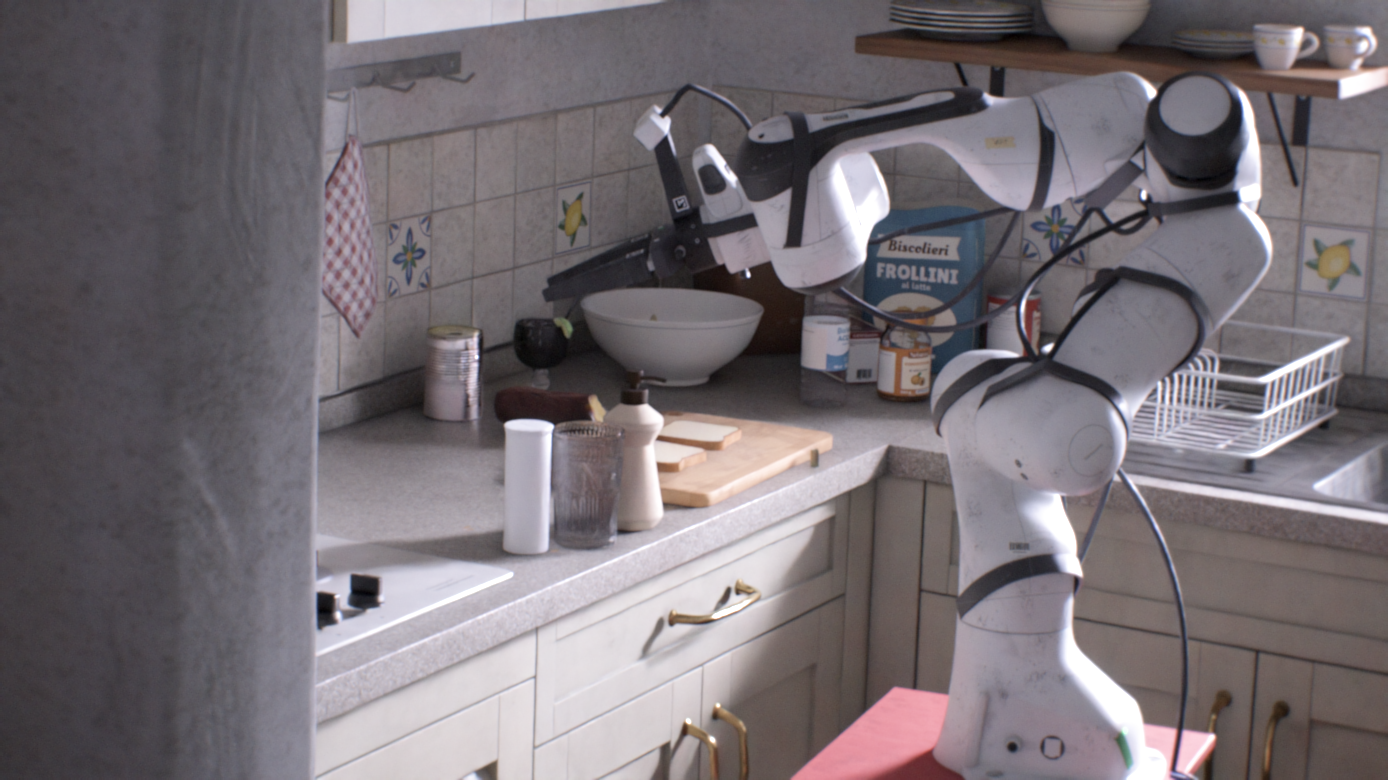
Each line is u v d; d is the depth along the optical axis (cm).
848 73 467.9
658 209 469.6
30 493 172.5
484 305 430.8
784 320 457.2
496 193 429.9
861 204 323.7
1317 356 411.9
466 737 330.2
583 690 350.6
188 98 165.7
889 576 411.7
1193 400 438.0
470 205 424.7
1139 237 448.9
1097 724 304.8
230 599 174.7
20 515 173.1
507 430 345.7
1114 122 317.1
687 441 390.8
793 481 384.4
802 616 397.0
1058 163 317.2
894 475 409.1
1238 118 308.1
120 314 167.5
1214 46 425.5
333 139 396.7
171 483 169.0
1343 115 432.9
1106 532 396.1
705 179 327.6
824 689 405.3
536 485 345.9
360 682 305.9
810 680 403.2
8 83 168.7
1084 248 453.2
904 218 446.6
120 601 171.1
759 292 454.4
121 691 172.1
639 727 363.1
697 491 370.3
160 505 169.0
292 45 172.8
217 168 168.4
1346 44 420.5
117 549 170.4
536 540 347.2
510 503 346.7
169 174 165.5
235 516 174.1
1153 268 306.4
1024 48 433.3
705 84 478.7
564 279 336.6
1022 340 304.9
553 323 415.9
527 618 332.0
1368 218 432.5
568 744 349.2
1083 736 305.1
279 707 179.9
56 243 168.7
